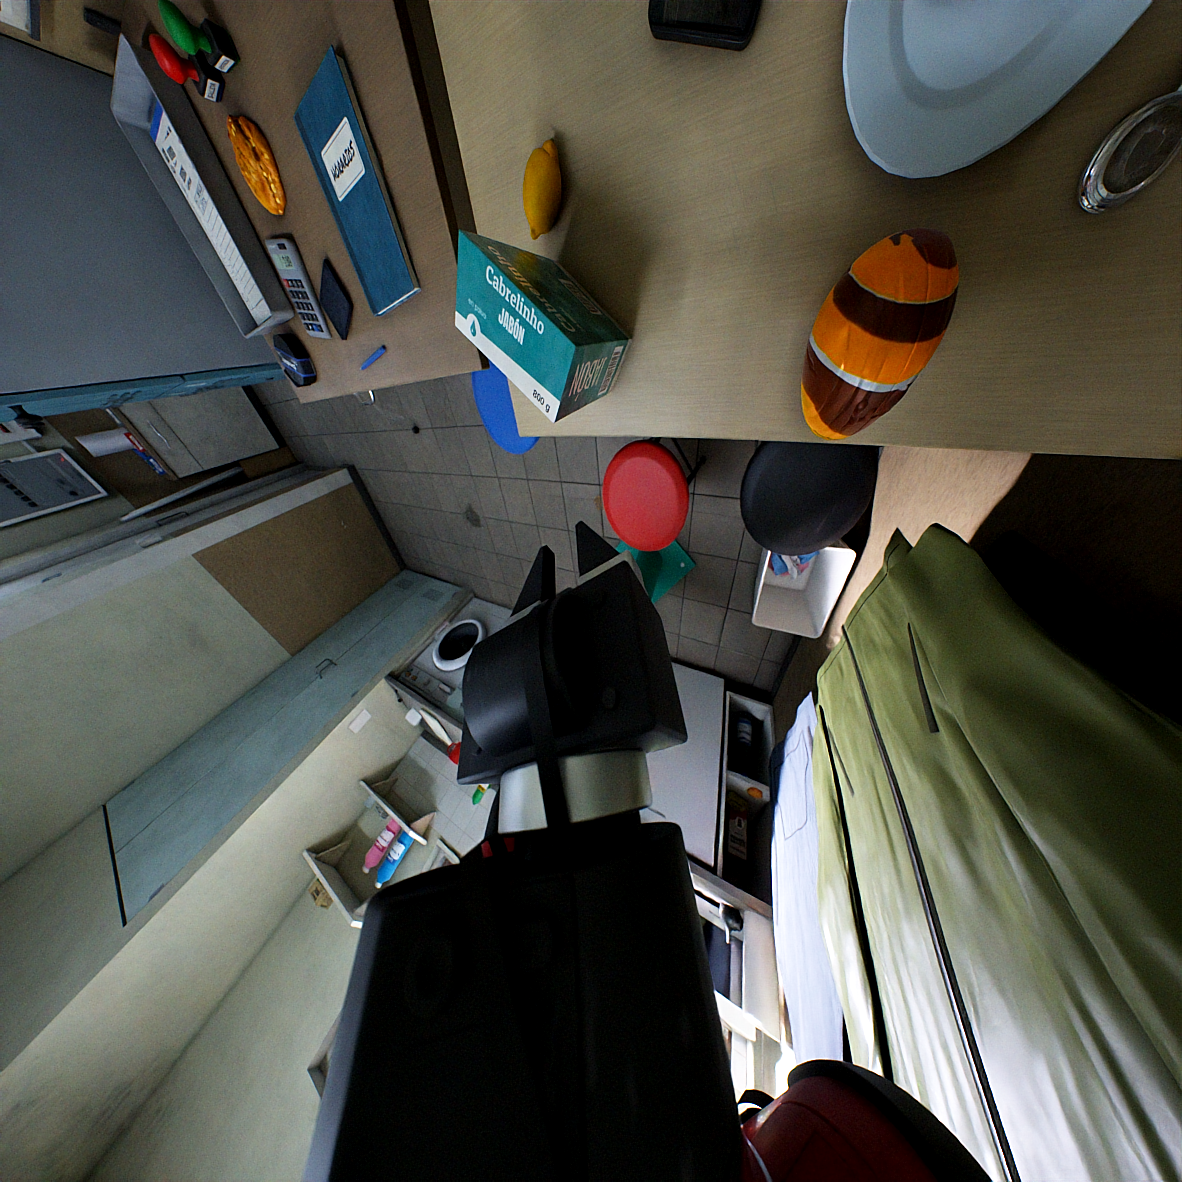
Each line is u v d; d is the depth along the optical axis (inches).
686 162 10.75
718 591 53.69
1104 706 7.90
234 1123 40.34
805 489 24.13
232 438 91.40
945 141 7.80
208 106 18.17
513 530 71.16
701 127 10.12
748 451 39.43
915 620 14.59
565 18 10.09
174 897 43.03
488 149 13.18
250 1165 37.83
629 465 30.47
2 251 17.99
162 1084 43.24
